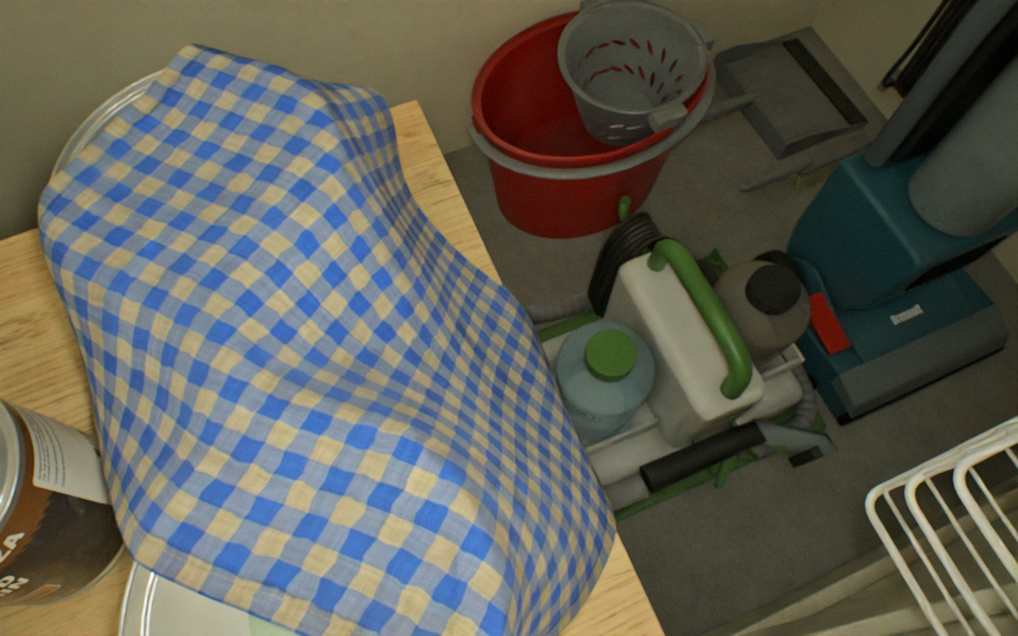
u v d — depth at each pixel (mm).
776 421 1008
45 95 834
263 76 355
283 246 313
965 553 704
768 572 955
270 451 270
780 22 1328
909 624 530
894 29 1182
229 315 297
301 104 347
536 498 326
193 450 277
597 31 1040
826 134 1235
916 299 1023
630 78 1107
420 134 537
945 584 546
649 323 799
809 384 1000
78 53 805
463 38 1035
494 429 350
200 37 855
